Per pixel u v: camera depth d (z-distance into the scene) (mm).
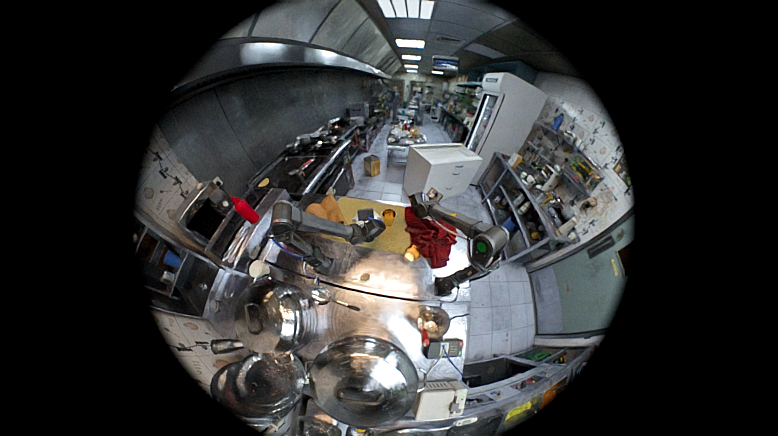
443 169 1493
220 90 389
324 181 1372
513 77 739
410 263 648
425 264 644
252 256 581
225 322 380
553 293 855
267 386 178
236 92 546
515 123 1234
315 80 1463
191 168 449
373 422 127
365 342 300
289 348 289
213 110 437
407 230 733
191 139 365
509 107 1094
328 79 1733
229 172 834
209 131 495
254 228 597
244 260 525
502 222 1670
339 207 833
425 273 617
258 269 540
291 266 615
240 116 724
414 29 803
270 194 761
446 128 4497
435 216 452
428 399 221
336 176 1538
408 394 190
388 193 2233
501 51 693
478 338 982
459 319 478
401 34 1005
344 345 288
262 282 392
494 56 942
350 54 1121
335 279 593
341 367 234
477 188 2340
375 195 2199
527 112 1018
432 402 211
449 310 507
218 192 588
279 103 1101
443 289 512
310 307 468
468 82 2502
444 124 4843
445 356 364
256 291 357
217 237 568
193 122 318
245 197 779
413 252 654
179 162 329
